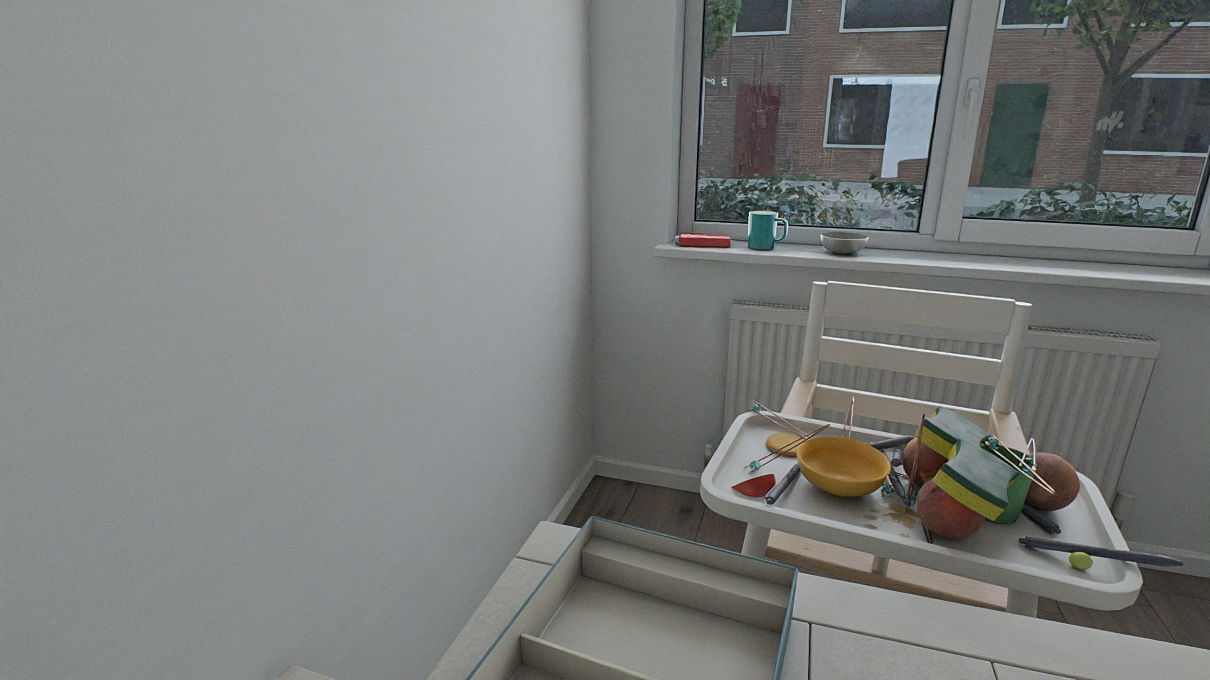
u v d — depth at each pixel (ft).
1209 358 5.051
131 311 2.065
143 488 2.164
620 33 5.730
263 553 2.718
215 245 2.345
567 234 5.810
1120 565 2.073
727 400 6.233
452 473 4.234
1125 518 5.414
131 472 2.117
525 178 4.842
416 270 3.603
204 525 2.418
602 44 5.810
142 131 2.035
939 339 5.413
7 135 1.678
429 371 3.841
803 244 6.210
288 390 2.768
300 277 2.769
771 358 5.940
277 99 2.544
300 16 2.607
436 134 3.649
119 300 2.023
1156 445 5.379
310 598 3.028
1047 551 2.209
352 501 3.264
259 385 2.612
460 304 4.111
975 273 5.202
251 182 2.469
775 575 1.823
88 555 2.001
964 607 1.883
